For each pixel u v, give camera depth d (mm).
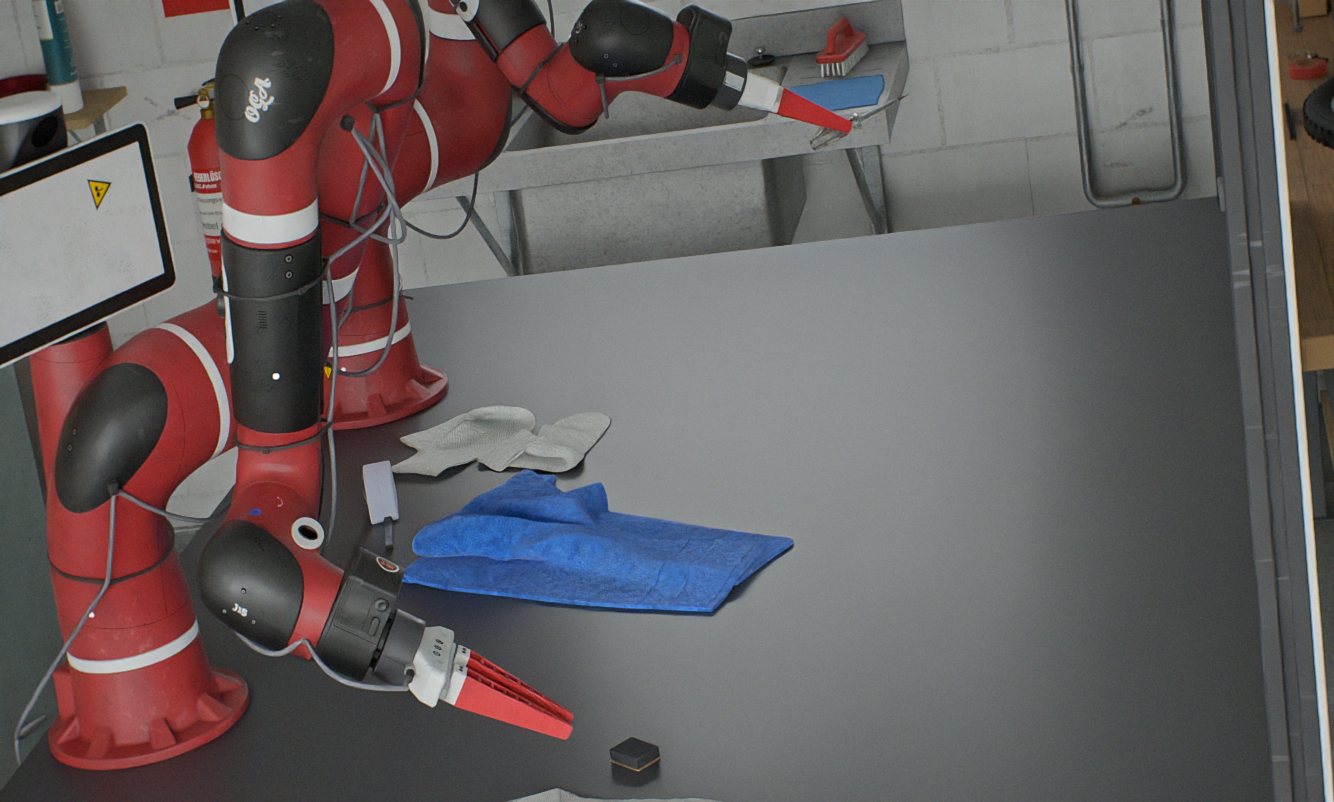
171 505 5721
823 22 5186
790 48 5211
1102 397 3323
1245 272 2067
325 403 3707
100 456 2706
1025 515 3032
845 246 4052
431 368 3807
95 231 2765
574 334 3879
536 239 4932
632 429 3486
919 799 2482
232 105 2486
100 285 2775
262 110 2479
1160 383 3334
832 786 2531
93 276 2767
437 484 3419
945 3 5160
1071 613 2785
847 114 4734
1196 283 3648
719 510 3190
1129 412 3263
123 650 2812
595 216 4903
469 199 5416
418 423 3639
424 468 3447
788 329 3747
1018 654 2719
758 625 2881
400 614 2598
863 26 5178
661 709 2736
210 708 2861
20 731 2924
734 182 4846
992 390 3405
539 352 3830
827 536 3068
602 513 3223
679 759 2630
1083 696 2614
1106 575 2855
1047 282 3752
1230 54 2018
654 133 5236
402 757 2731
